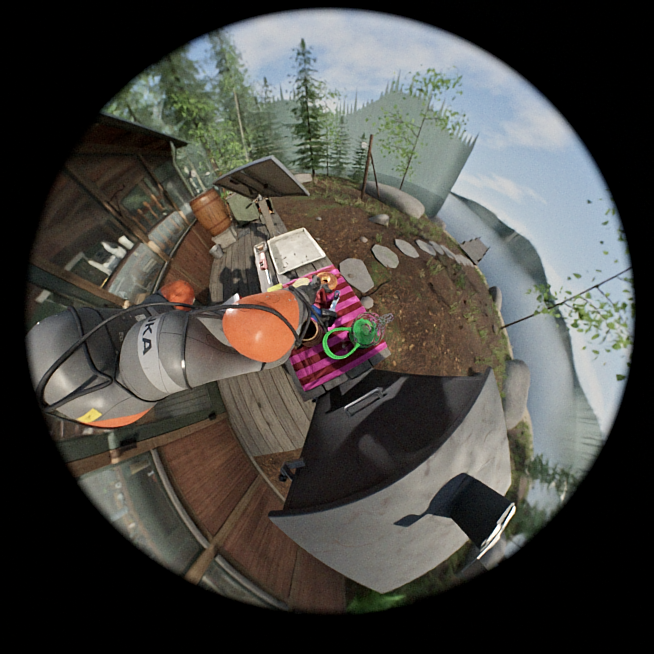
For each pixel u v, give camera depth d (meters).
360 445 0.151
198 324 0.135
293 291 0.260
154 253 0.418
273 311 0.163
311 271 0.596
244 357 0.211
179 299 0.242
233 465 0.378
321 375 0.413
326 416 0.353
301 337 0.231
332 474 0.096
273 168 0.526
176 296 0.229
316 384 0.399
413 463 0.060
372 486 0.053
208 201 0.895
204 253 1.363
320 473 0.102
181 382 0.078
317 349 0.450
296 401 0.891
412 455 0.077
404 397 0.241
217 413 0.645
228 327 0.137
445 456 0.051
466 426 0.063
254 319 0.148
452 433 0.065
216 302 1.269
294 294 0.256
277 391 0.919
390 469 0.072
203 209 0.922
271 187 0.851
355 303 0.524
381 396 0.309
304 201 2.494
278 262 0.624
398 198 2.722
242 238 1.824
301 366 0.425
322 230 1.785
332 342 0.461
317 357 0.439
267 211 1.055
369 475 0.075
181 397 0.710
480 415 0.064
